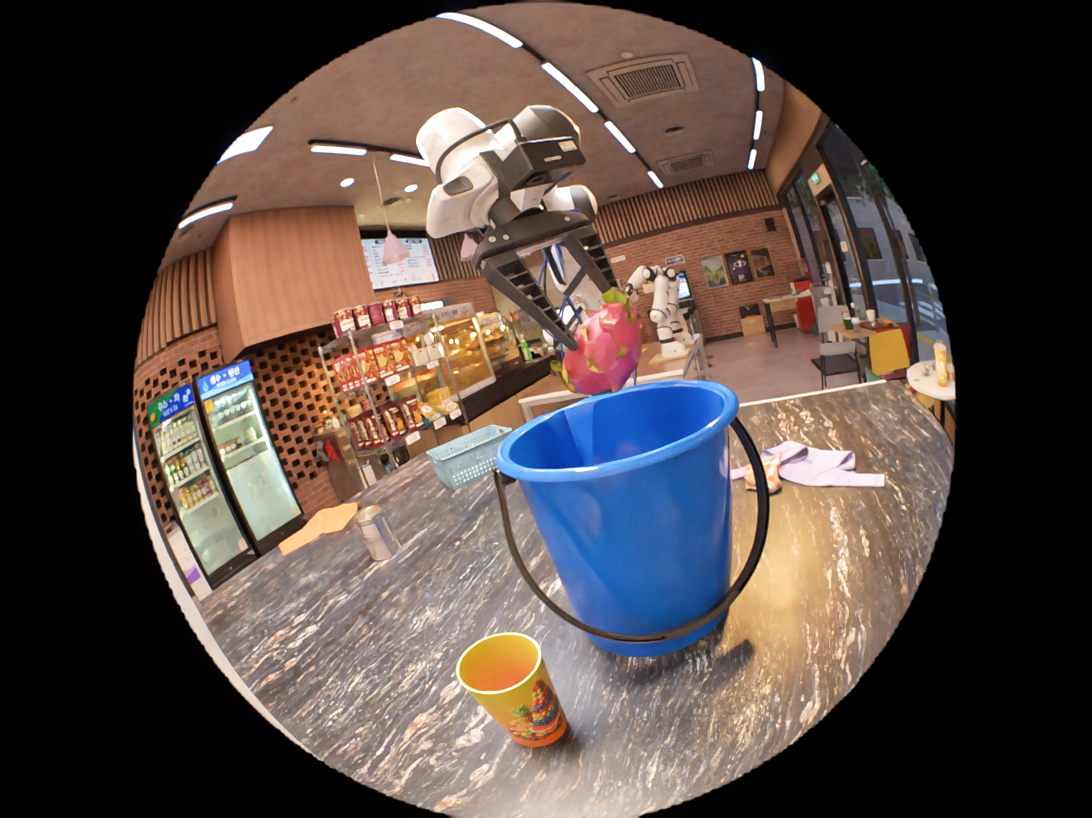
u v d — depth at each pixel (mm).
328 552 936
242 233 2605
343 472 3919
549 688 314
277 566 902
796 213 5315
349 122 2145
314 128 1955
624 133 3967
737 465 795
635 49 1965
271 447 3010
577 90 2592
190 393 2246
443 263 6377
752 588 451
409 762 291
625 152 4675
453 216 385
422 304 2986
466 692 416
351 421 2314
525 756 299
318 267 3475
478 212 403
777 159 4651
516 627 530
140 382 1882
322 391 4154
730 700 297
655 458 315
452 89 2247
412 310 2570
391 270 5232
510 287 374
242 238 2614
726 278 7187
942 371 912
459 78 2104
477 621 562
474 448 1178
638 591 374
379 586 723
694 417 502
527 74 2283
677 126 3841
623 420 569
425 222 5593
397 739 333
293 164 2322
